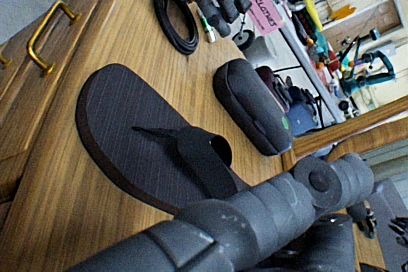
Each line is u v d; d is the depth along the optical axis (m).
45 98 0.285
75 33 0.367
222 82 0.475
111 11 0.339
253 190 0.075
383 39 7.699
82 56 0.284
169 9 0.464
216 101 0.478
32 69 0.367
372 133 0.554
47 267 0.160
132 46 0.349
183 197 0.289
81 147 0.231
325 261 0.066
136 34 0.365
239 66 0.486
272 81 2.156
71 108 0.239
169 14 0.458
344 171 0.092
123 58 0.327
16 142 0.254
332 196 0.082
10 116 0.305
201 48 0.507
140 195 0.254
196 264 0.050
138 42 0.363
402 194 0.466
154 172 0.273
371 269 0.401
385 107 0.600
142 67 0.351
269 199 0.073
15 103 0.322
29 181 0.187
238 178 0.392
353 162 0.096
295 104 2.457
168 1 0.470
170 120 0.330
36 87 0.315
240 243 0.061
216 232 0.060
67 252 0.177
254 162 0.502
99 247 0.201
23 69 0.386
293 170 0.083
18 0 1.204
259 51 3.497
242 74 0.475
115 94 0.273
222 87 0.473
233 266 0.058
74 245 0.184
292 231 0.072
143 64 0.355
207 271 0.050
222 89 0.473
